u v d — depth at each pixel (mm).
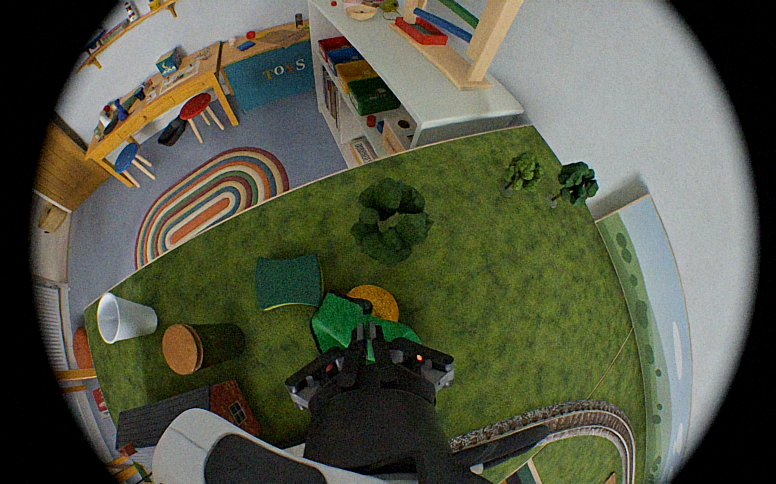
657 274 284
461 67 475
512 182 365
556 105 410
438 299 312
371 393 93
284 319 271
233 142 1261
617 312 362
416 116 407
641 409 293
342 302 259
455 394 274
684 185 196
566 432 263
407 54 479
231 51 936
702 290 183
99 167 820
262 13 938
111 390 149
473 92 464
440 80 457
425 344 290
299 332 269
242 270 279
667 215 251
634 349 343
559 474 232
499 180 396
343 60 934
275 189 1205
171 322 231
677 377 213
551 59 350
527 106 488
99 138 569
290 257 297
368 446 62
